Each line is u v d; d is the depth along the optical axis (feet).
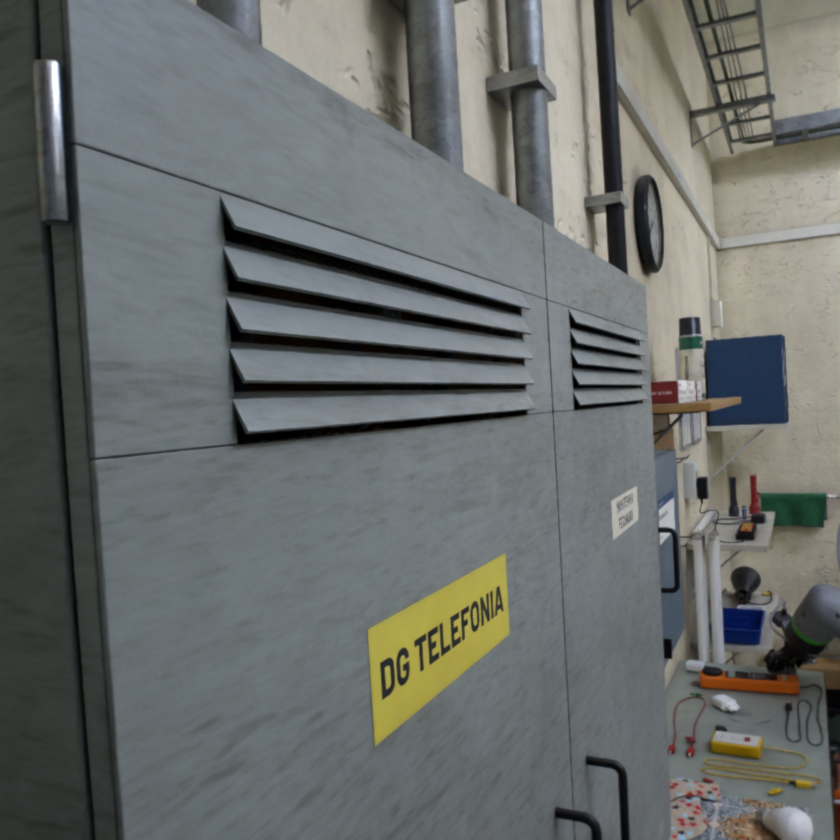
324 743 1.152
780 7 11.288
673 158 8.503
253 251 1.053
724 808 4.693
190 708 0.909
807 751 5.367
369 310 2.028
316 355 1.174
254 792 1.004
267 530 1.053
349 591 1.232
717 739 5.449
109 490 0.817
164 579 0.881
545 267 2.259
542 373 2.186
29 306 0.832
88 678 0.823
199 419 0.944
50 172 0.778
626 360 3.209
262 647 1.033
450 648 1.560
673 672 7.085
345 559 1.226
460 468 1.644
